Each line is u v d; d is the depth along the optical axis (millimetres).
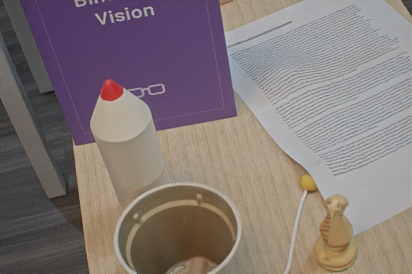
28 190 1919
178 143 718
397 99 717
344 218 570
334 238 575
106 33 635
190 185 572
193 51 663
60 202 1878
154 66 670
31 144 1729
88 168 711
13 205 1891
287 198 657
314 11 823
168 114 717
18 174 1961
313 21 811
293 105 725
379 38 779
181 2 622
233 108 722
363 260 603
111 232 657
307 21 812
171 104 708
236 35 811
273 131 711
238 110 736
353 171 663
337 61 764
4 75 1565
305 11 824
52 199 1888
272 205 654
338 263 592
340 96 728
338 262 592
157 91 693
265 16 827
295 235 627
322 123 707
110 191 689
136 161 564
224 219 568
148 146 563
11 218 1863
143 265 583
